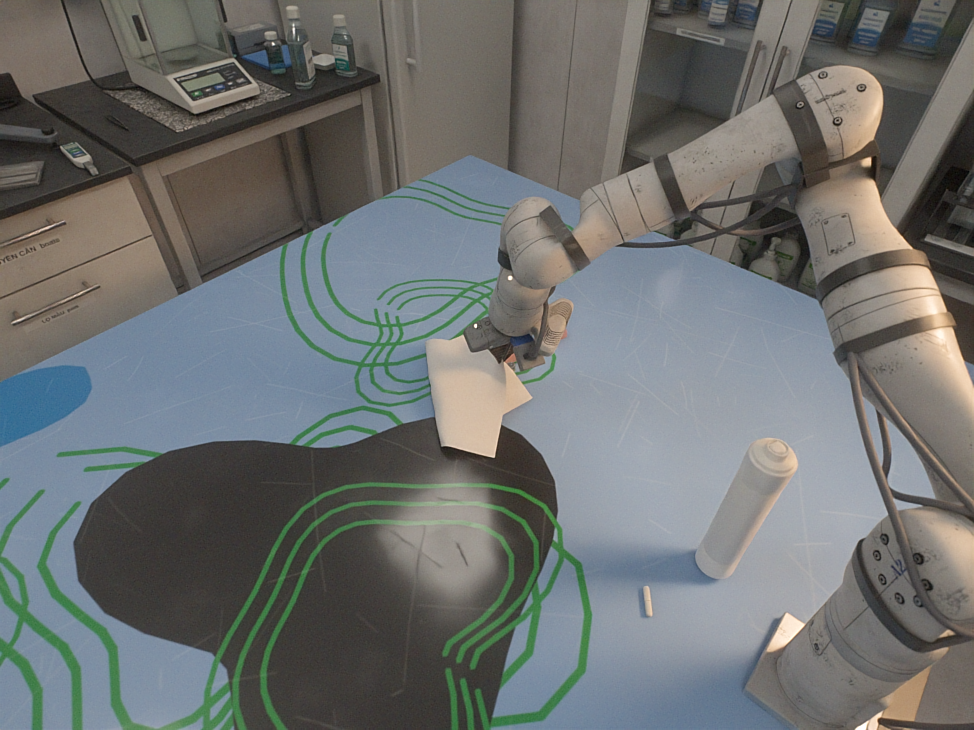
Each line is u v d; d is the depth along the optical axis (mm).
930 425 519
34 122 1604
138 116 1646
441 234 1388
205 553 814
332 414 994
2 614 750
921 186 1357
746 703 696
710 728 677
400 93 1965
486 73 2225
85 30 1789
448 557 817
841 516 876
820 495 901
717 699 698
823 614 611
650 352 1118
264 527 844
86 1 1759
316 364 1077
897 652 519
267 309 1183
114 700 684
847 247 573
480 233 1395
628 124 1727
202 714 676
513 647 735
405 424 982
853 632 560
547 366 1086
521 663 722
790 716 673
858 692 594
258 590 779
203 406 1000
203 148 1629
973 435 500
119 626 743
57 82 1796
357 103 1942
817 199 627
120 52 1884
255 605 765
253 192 2464
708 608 775
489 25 2123
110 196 1474
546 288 702
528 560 817
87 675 702
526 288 751
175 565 801
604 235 656
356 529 844
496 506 876
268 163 2455
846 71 571
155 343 1107
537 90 2398
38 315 1475
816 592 793
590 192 660
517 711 685
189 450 935
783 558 827
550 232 671
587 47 2165
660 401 1030
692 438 974
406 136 2068
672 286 1265
